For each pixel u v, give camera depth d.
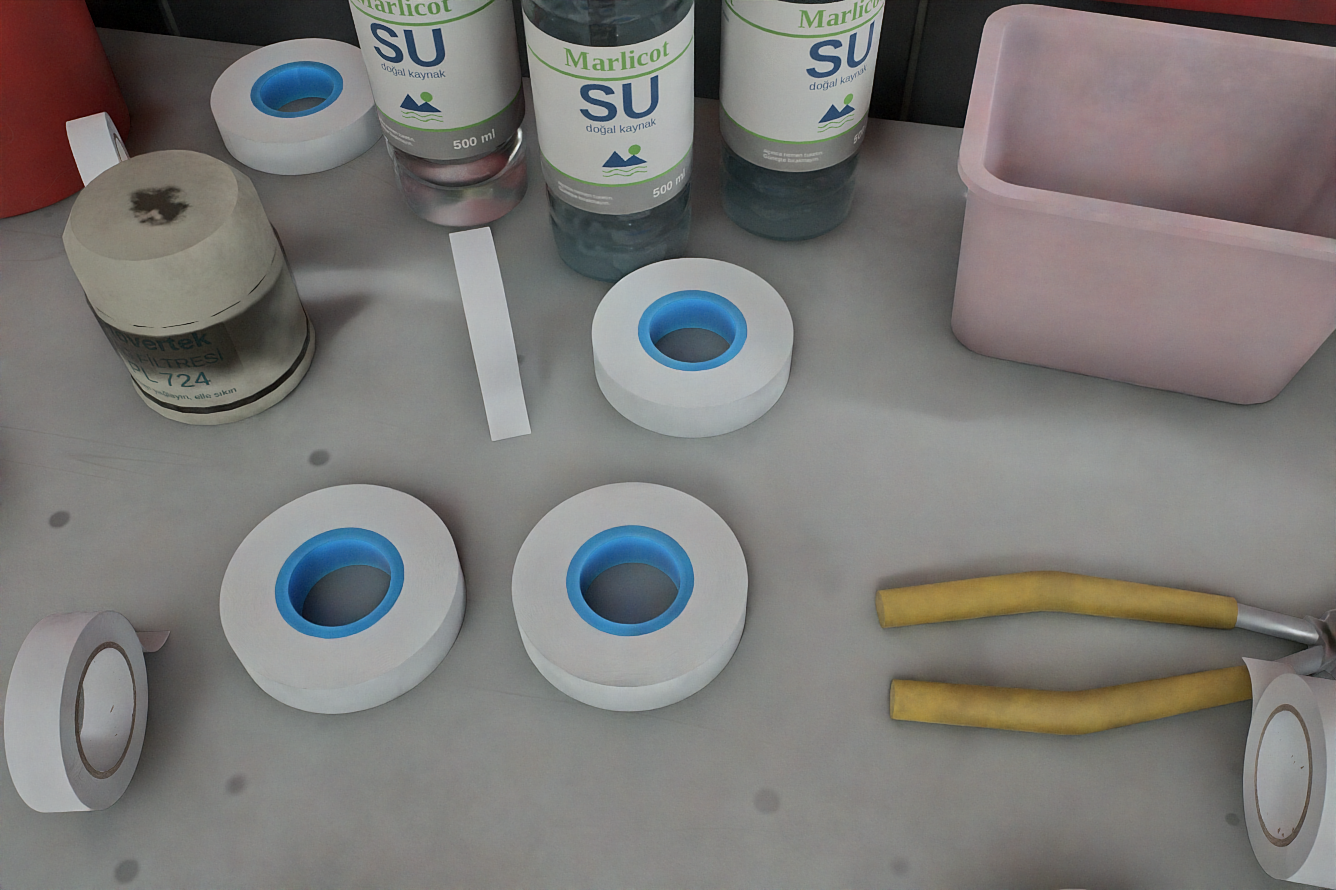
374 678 0.400
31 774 0.353
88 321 0.524
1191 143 0.509
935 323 0.520
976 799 0.394
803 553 0.451
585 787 0.397
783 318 0.497
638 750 0.405
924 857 0.383
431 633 0.410
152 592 0.443
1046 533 0.456
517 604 0.417
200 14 0.673
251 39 0.680
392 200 0.570
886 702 0.415
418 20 0.463
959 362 0.507
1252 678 0.402
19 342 0.517
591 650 0.406
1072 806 0.393
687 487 0.469
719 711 0.413
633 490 0.445
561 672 0.404
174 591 0.443
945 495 0.466
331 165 0.582
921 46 0.602
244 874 0.381
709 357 0.510
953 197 0.569
